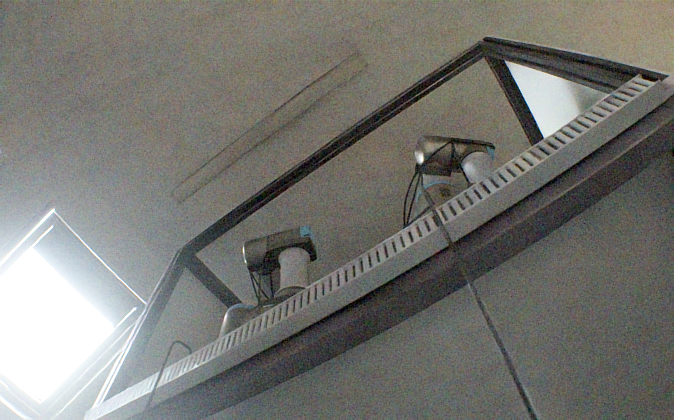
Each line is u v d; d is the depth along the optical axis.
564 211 0.473
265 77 1.989
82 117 2.047
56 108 2.020
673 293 0.589
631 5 1.799
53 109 2.022
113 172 2.184
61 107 2.019
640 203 0.516
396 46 1.930
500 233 0.486
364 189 2.243
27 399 2.174
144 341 1.014
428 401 0.671
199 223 2.321
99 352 2.370
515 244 0.491
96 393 2.292
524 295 0.577
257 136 2.051
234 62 1.955
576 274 0.564
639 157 0.443
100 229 2.258
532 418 0.224
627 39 1.878
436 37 1.910
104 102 2.018
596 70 0.601
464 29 1.891
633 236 0.539
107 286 2.363
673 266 0.565
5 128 1.974
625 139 0.454
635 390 0.696
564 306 0.589
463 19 1.871
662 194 0.510
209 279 1.446
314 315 0.559
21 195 2.046
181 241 2.370
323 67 1.973
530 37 1.898
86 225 2.221
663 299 0.594
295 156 2.162
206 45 1.916
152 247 2.387
